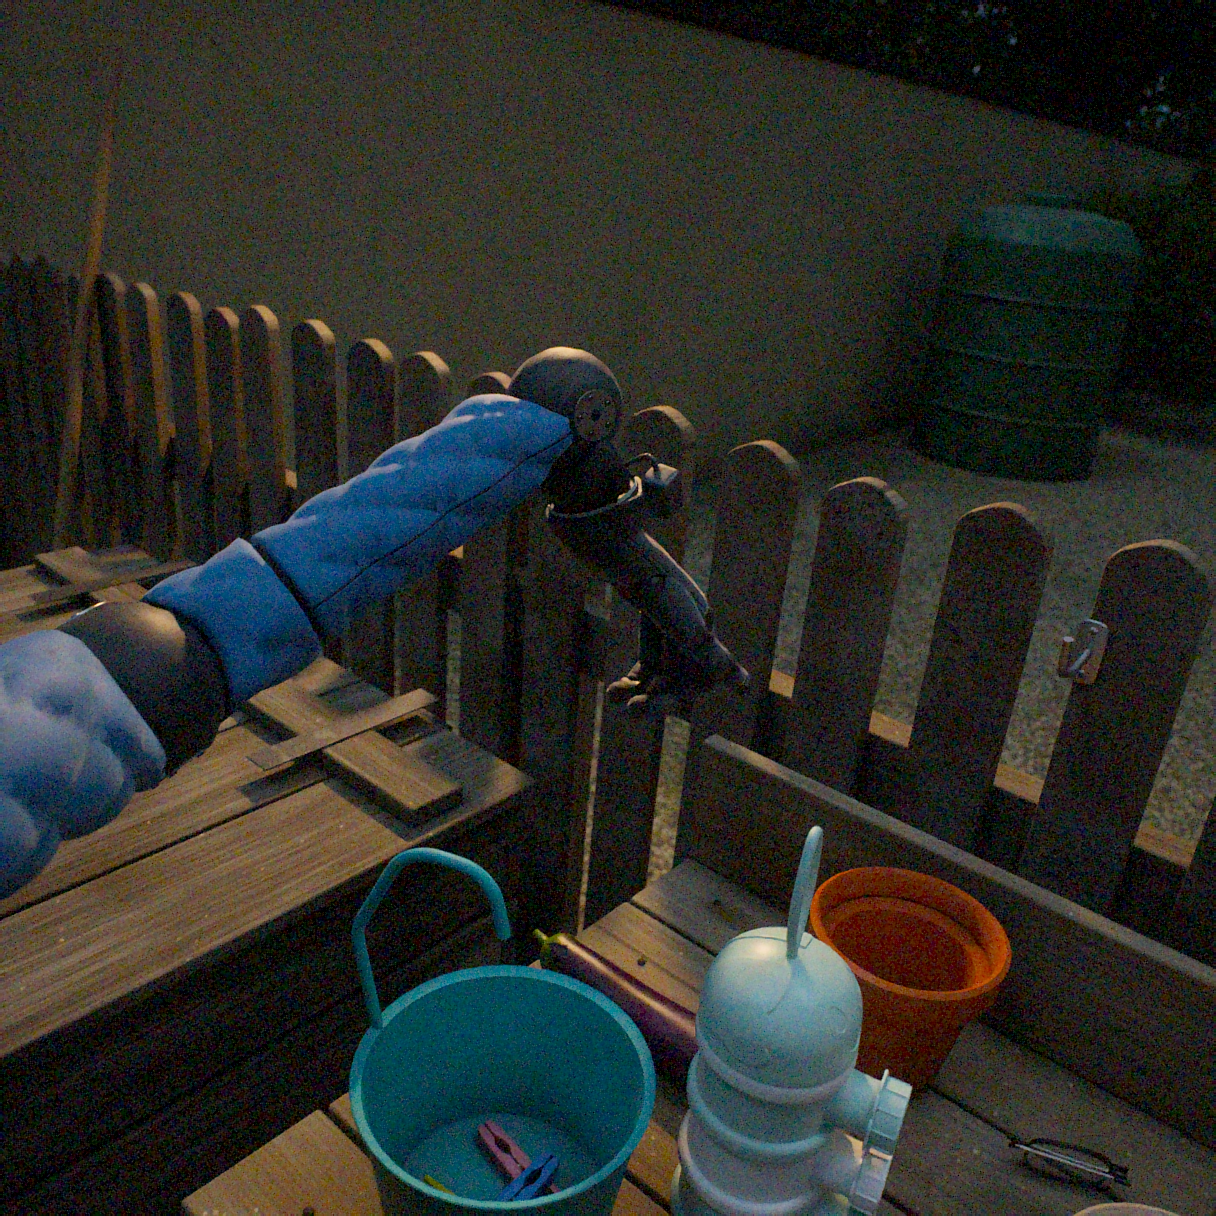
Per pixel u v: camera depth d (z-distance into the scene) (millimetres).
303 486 1387
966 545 794
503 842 1018
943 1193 628
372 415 1247
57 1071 710
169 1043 779
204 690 496
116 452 1745
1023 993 732
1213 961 746
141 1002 725
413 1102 618
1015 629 785
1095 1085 713
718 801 882
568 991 622
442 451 580
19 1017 684
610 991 716
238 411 1461
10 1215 717
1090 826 784
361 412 1260
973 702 824
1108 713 754
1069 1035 716
